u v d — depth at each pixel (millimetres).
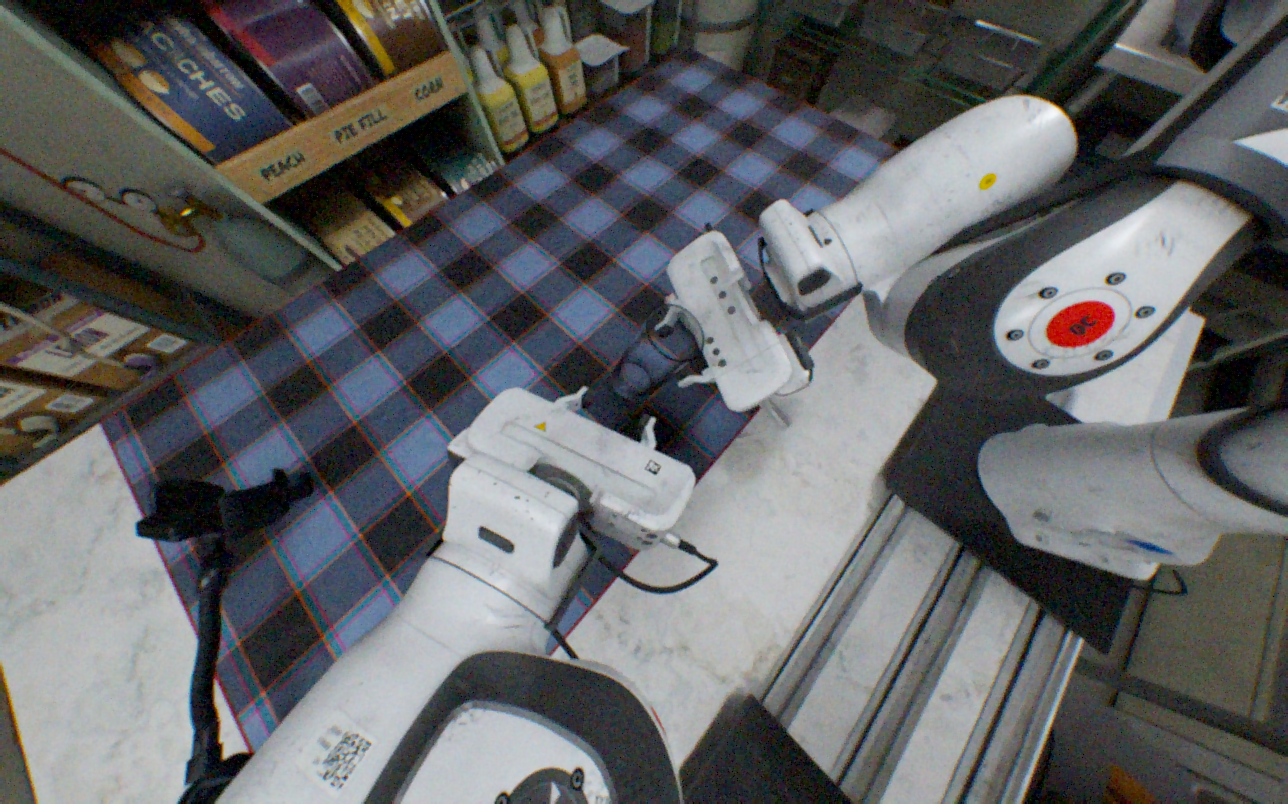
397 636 130
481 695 107
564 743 99
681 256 331
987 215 206
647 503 226
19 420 829
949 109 1490
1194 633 1008
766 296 557
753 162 680
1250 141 121
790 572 408
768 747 321
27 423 829
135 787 342
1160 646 1043
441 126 1016
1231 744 839
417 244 607
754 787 311
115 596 405
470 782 92
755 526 427
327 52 633
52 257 855
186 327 932
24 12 467
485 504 138
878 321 264
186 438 477
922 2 1145
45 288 819
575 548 175
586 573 179
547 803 90
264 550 422
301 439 474
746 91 769
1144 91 1144
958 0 1272
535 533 137
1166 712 950
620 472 237
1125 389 491
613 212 632
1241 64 123
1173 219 131
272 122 635
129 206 841
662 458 256
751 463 457
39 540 430
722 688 367
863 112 1571
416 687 117
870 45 1518
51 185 813
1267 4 131
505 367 513
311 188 941
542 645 158
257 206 690
